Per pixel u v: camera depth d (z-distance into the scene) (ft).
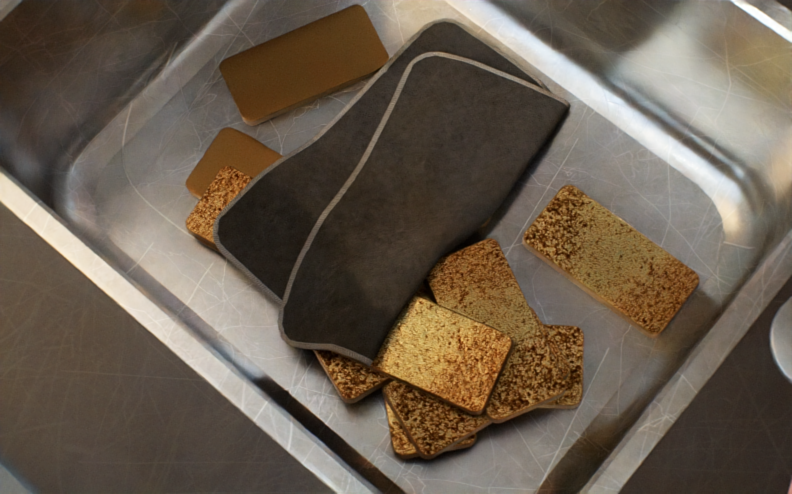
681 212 2.994
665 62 2.863
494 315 2.801
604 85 3.077
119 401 2.306
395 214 2.964
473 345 2.744
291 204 2.954
